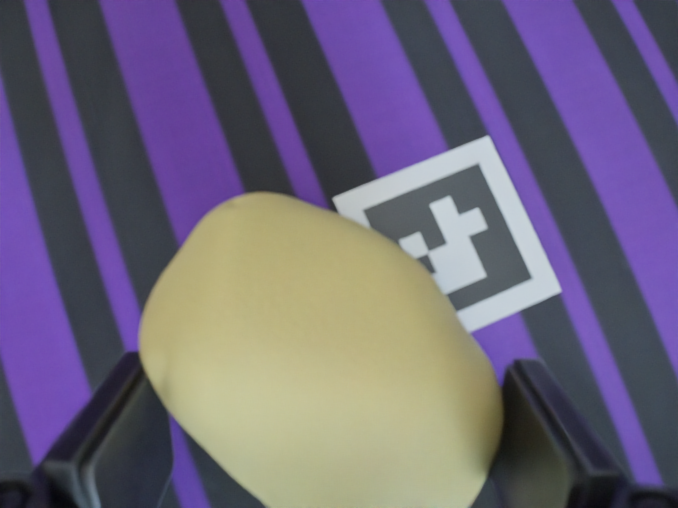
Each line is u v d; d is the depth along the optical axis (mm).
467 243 145
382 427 90
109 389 97
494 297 143
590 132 151
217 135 149
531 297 143
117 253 144
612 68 155
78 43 153
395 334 95
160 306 98
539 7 157
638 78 154
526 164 149
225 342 91
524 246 146
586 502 79
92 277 143
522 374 109
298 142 149
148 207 146
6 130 149
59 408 137
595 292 144
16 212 145
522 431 102
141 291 142
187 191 147
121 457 91
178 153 148
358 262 102
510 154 150
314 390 90
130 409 95
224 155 148
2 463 135
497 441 106
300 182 148
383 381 92
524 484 99
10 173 147
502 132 151
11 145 148
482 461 102
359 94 152
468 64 154
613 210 148
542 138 151
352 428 90
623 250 146
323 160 149
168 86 151
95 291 142
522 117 152
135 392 99
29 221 145
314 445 90
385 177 148
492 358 141
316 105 151
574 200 148
